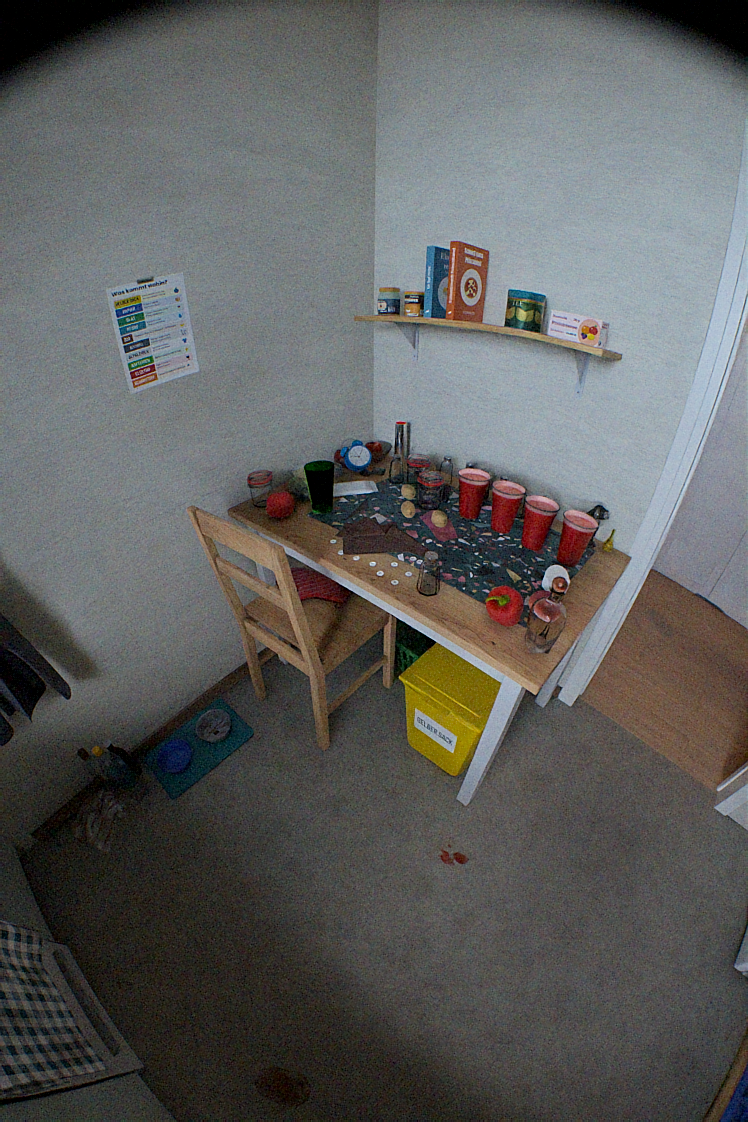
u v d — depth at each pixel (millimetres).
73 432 697
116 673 1209
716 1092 649
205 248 592
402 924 1137
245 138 378
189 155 352
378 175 647
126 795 1359
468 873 1239
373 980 1026
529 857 1267
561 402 945
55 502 765
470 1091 800
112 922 1059
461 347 1012
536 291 744
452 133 443
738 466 1553
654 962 999
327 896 1187
